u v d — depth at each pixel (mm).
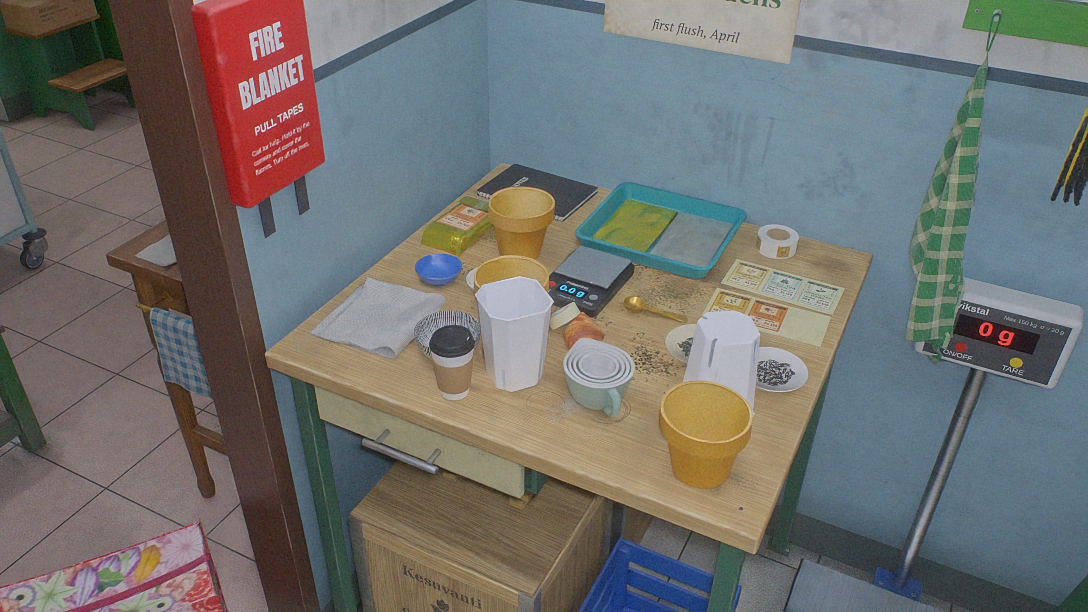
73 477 2345
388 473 1786
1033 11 1365
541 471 1266
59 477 2344
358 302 1542
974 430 1801
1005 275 1611
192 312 1450
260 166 1294
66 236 3328
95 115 4221
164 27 1142
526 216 1696
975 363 1616
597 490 1231
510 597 1588
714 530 1166
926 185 1593
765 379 1381
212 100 1215
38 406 2567
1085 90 1403
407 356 1431
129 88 4240
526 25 1798
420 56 1654
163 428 2499
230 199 1307
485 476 1381
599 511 1829
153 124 1252
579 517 1699
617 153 1853
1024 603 1964
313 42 1383
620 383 1274
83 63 4302
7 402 2318
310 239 1512
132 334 2847
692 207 1804
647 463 1244
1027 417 1733
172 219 1346
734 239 1739
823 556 2165
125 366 2717
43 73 4026
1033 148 1481
